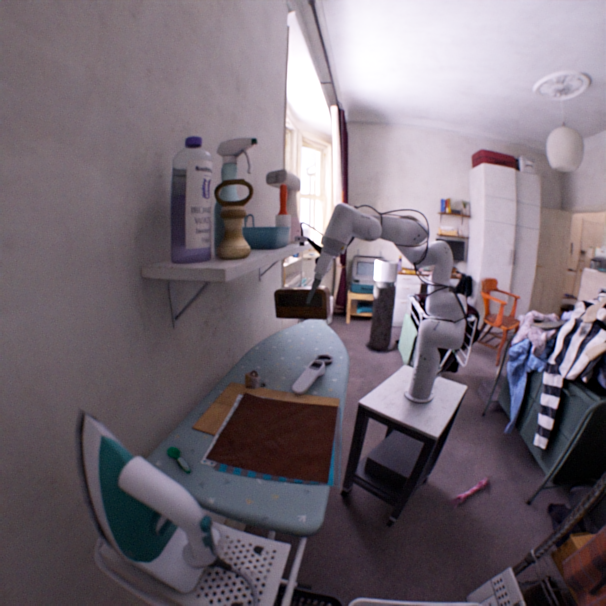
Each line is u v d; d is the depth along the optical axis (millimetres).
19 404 187
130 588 165
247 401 597
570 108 1541
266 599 183
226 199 522
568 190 2585
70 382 270
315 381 713
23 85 147
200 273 398
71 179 251
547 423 826
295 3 1043
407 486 767
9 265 182
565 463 677
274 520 295
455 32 1180
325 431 502
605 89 1099
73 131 231
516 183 2536
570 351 788
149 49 303
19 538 142
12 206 176
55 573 165
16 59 130
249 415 548
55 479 211
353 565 674
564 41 881
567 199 2640
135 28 256
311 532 279
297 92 2086
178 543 225
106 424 328
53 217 235
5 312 180
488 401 1493
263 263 544
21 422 185
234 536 273
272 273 1203
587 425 620
